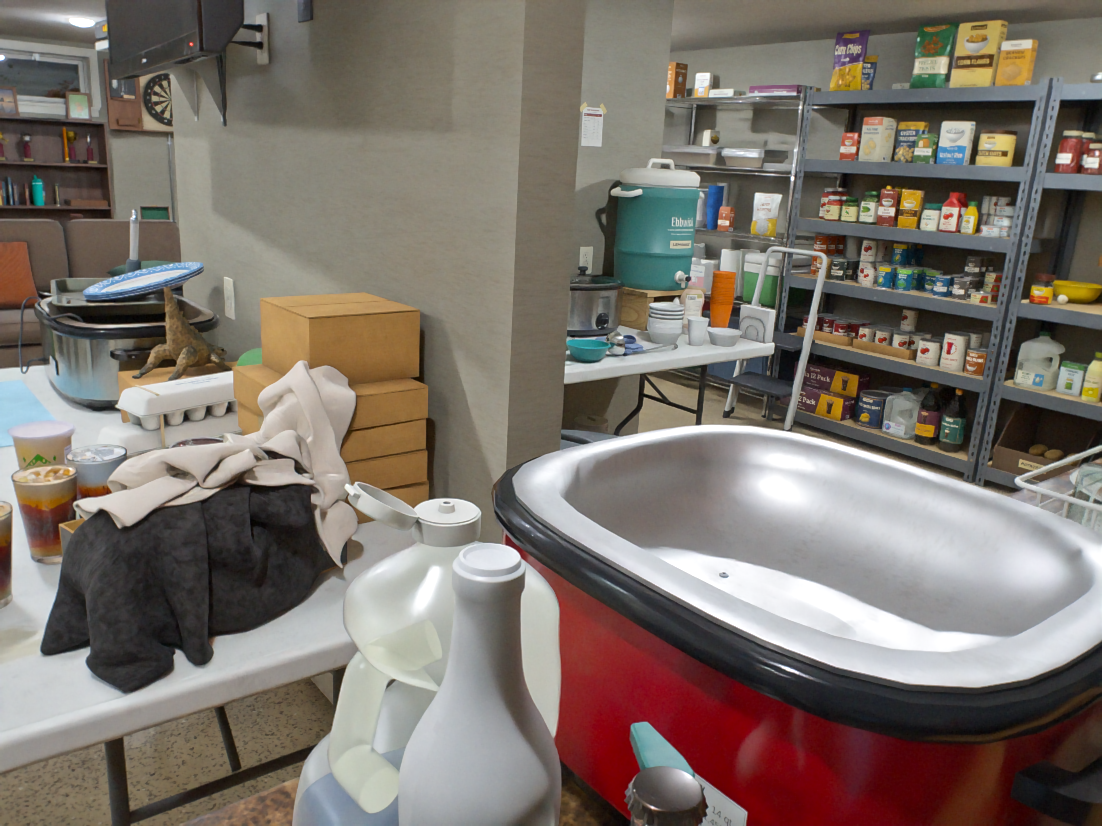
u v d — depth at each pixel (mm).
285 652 1157
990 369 4077
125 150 7890
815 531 816
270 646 1169
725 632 508
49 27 6503
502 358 1491
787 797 495
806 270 5166
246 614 1180
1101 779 476
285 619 1237
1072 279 4189
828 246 4914
